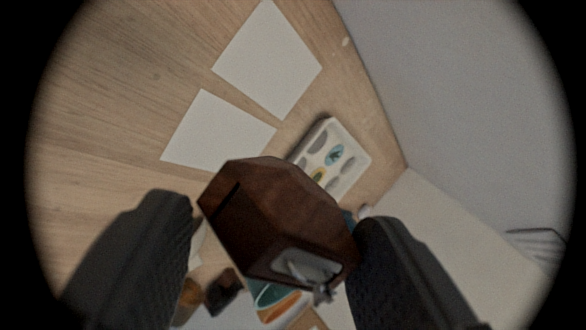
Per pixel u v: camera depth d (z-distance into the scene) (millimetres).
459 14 185
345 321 1081
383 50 342
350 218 842
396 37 288
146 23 199
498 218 674
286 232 63
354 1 280
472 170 506
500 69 203
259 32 274
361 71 444
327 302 70
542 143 238
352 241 86
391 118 626
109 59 197
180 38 226
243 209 70
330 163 580
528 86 190
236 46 268
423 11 214
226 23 246
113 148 248
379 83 471
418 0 206
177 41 226
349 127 542
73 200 248
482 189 564
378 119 610
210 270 542
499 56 190
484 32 181
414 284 58
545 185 303
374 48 356
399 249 68
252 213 68
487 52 198
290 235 64
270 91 339
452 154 518
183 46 233
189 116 285
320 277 81
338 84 426
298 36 311
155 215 58
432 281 58
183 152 310
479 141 366
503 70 201
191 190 360
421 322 52
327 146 527
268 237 64
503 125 276
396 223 79
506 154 330
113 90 215
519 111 230
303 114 416
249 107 335
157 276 55
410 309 57
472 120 327
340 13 330
